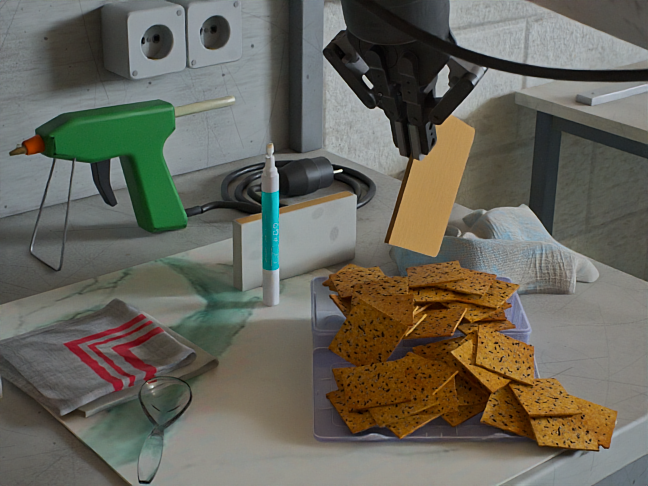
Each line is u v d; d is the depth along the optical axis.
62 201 1.308
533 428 0.862
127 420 0.890
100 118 1.138
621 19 0.459
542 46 1.802
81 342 0.986
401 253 1.114
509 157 1.835
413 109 0.863
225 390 0.933
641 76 0.493
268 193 1.029
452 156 0.971
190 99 1.375
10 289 1.106
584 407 0.898
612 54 1.921
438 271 1.009
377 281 0.999
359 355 0.925
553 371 0.972
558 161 1.786
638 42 0.470
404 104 0.881
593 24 0.482
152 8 1.244
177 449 0.855
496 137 1.801
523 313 0.977
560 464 0.850
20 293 1.098
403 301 0.956
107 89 1.300
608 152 1.999
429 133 0.885
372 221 1.272
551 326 1.048
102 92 1.297
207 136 1.407
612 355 0.999
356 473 0.829
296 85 1.449
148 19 1.241
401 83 0.843
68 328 1.013
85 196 1.325
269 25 1.413
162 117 1.181
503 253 1.098
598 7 0.463
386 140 1.652
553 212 1.819
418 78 0.837
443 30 0.807
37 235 1.227
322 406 0.913
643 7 0.443
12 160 1.253
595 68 1.903
